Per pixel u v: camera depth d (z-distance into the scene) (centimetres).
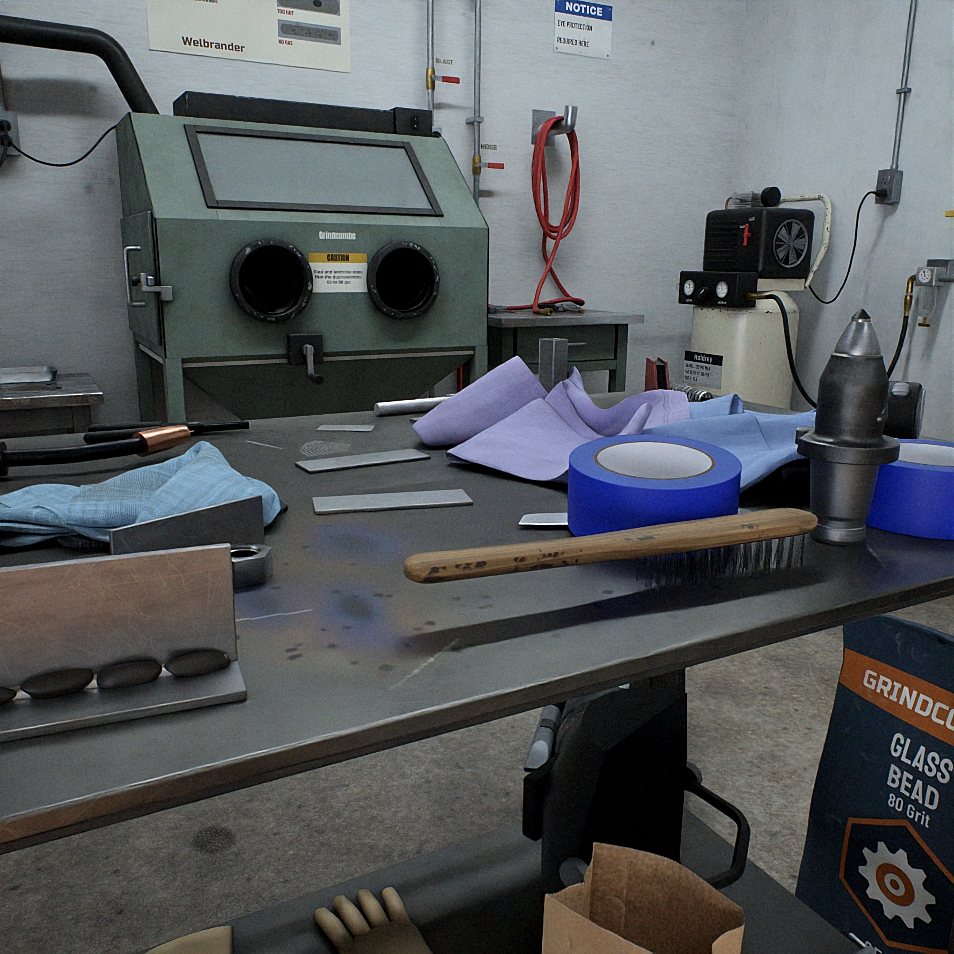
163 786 31.4
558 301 322.8
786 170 336.8
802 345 338.9
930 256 288.4
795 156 332.3
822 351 330.8
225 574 38.4
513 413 84.9
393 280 247.1
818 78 319.6
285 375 230.3
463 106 298.5
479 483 73.1
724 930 77.1
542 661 40.8
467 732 196.3
